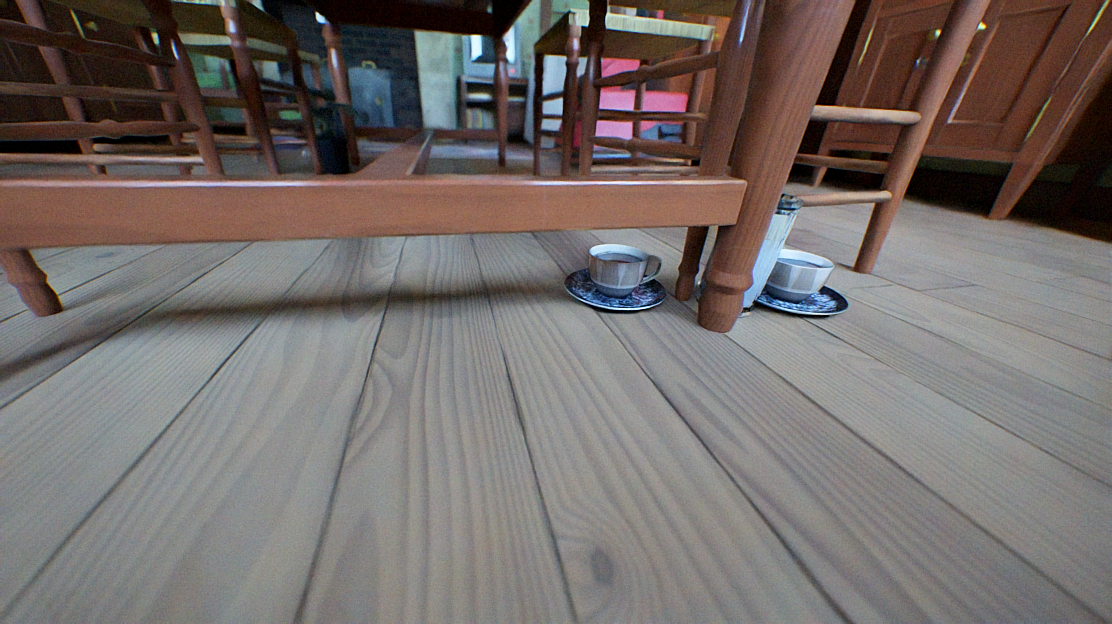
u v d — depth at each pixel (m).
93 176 0.248
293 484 0.237
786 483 0.250
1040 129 0.993
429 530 0.213
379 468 0.250
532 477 0.247
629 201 0.329
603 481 0.247
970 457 0.276
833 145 1.521
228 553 0.199
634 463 0.261
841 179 1.839
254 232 0.268
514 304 0.482
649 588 0.190
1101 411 0.328
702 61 0.425
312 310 0.449
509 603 0.182
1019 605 0.189
